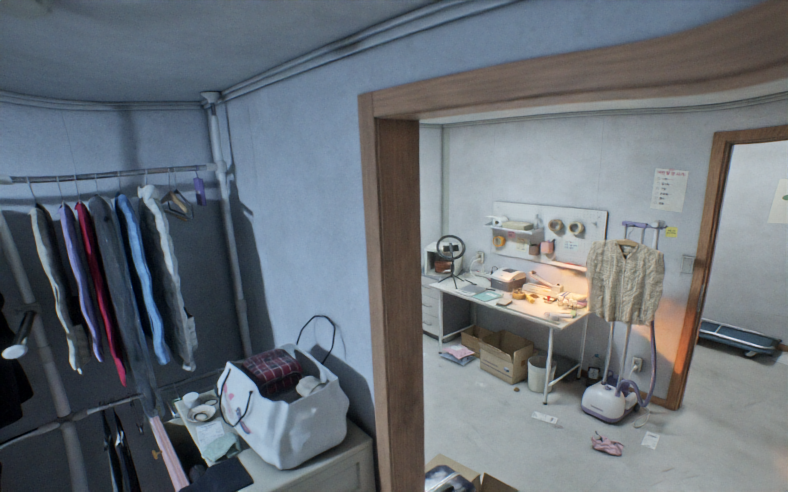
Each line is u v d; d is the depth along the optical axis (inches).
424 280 155.86
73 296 61.05
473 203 151.09
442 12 27.55
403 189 39.49
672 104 89.26
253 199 63.16
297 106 46.65
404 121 37.94
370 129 36.52
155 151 68.38
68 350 65.12
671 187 100.08
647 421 105.78
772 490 87.97
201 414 52.53
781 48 15.89
